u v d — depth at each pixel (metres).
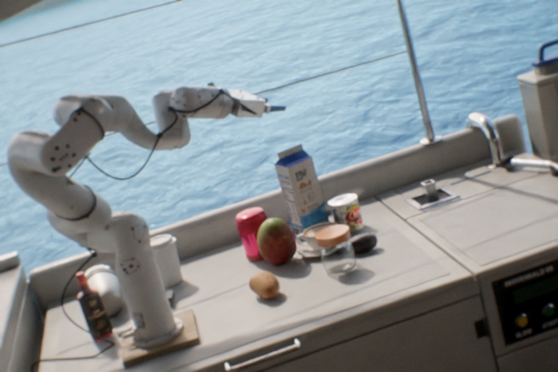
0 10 2.436
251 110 2.062
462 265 2.093
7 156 1.871
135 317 2.075
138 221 2.020
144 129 1.986
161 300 2.077
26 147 1.818
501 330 2.078
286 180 2.459
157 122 2.072
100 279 2.372
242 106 2.104
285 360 1.983
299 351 1.985
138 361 2.039
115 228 2.005
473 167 2.740
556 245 2.045
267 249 2.344
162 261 2.424
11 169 1.869
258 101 2.136
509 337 2.082
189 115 2.016
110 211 1.980
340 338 1.998
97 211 1.947
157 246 2.413
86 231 1.973
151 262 2.057
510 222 2.241
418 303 2.018
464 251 2.147
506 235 2.170
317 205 2.483
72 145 1.803
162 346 2.057
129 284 2.044
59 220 1.979
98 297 2.216
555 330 2.108
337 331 1.992
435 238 2.278
